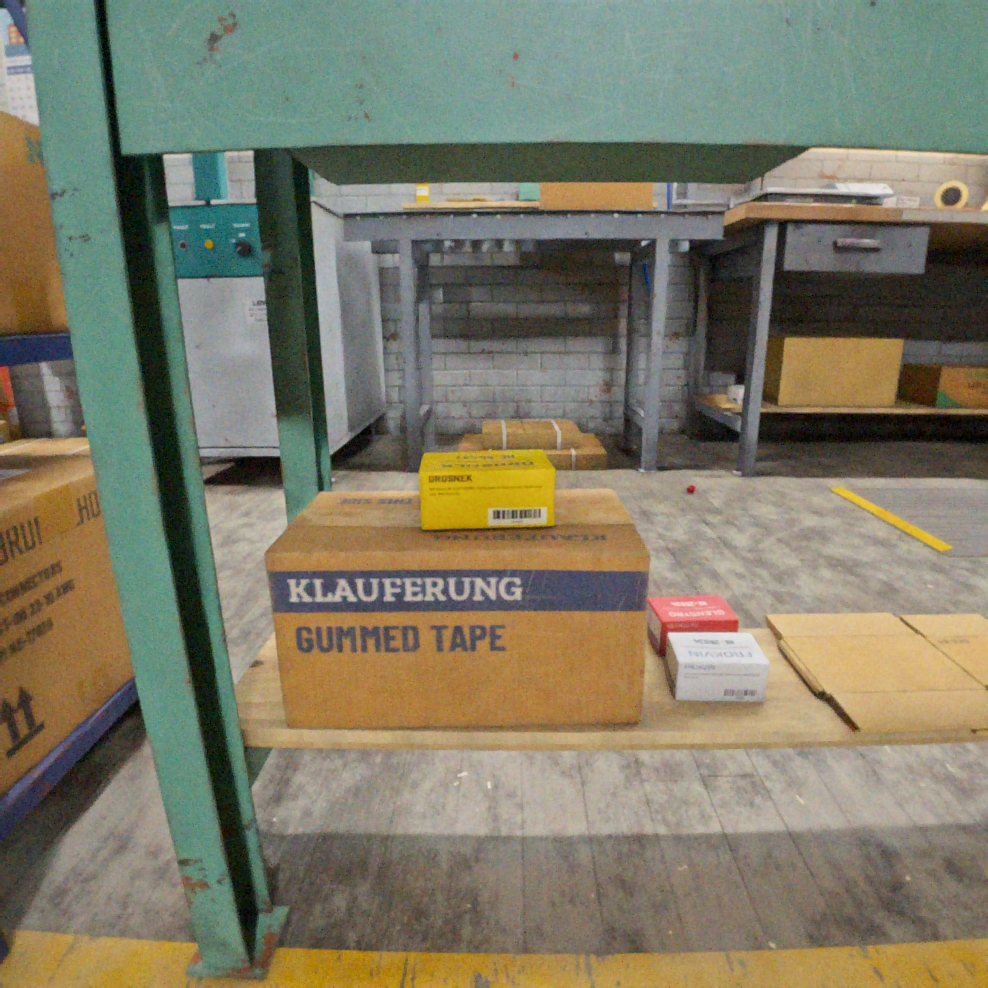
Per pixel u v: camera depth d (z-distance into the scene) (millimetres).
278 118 334
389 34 322
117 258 346
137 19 320
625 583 485
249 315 1824
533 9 318
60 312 622
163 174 385
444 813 685
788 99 328
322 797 707
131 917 552
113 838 641
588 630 495
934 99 326
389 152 545
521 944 535
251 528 1619
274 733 517
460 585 481
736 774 739
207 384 1884
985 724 493
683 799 701
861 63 322
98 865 607
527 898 580
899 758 756
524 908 570
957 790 698
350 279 2176
